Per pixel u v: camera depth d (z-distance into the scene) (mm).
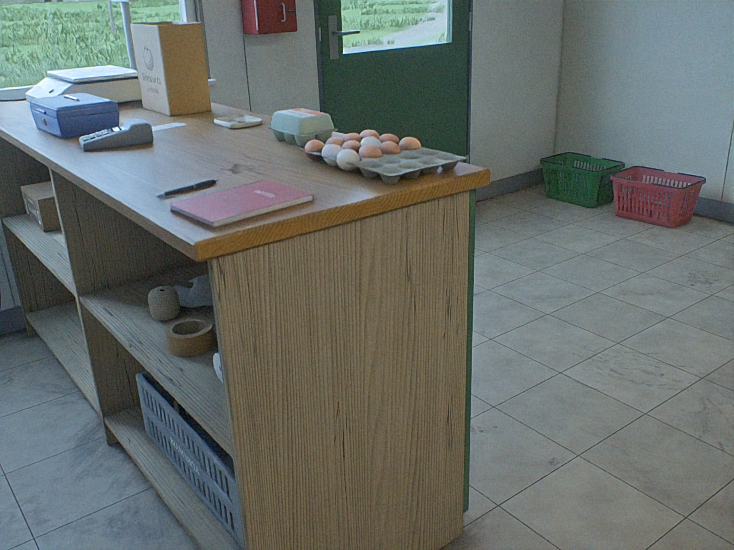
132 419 2119
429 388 1538
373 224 1310
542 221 3990
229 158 1612
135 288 2013
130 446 1994
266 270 1196
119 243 2010
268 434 1300
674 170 4070
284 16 3081
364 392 1421
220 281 1148
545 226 3910
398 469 1552
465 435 1670
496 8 4044
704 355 2552
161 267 2108
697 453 2038
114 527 1838
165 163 1588
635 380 2412
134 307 1893
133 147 1759
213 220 1152
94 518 1872
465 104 4115
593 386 2386
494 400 2327
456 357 1564
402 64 3757
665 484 1920
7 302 2882
